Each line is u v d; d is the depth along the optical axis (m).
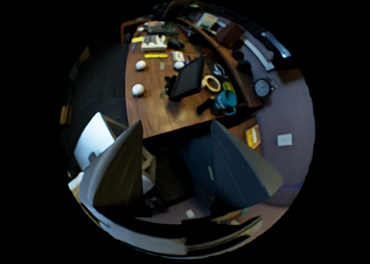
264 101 0.351
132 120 0.255
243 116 0.542
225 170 0.055
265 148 0.407
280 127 0.281
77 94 0.447
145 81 0.283
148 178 0.312
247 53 0.288
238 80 0.287
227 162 0.053
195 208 0.699
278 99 0.251
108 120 0.336
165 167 0.961
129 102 0.256
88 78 0.556
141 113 0.269
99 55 0.565
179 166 1.023
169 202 0.879
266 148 0.399
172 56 0.336
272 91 0.204
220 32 0.226
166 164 0.970
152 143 0.945
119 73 0.839
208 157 0.370
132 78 0.264
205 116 0.358
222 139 0.061
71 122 0.400
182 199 0.907
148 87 0.286
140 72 0.277
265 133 0.397
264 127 0.397
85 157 0.190
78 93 0.461
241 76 0.295
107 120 0.324
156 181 0.896
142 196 0.057
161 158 0.960
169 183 0.947
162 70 0.313
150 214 0.061
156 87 0.297
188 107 0.334
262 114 0.392
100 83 0.707
